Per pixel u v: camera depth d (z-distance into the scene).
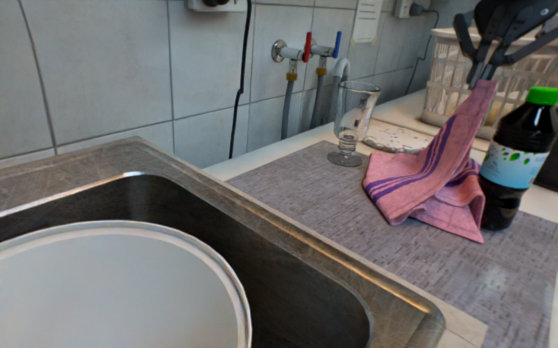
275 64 0.802
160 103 0.612
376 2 1.036
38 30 0.440
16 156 0.474
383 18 1.110
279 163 0.658
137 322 0.443
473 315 0.364
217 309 0.360
